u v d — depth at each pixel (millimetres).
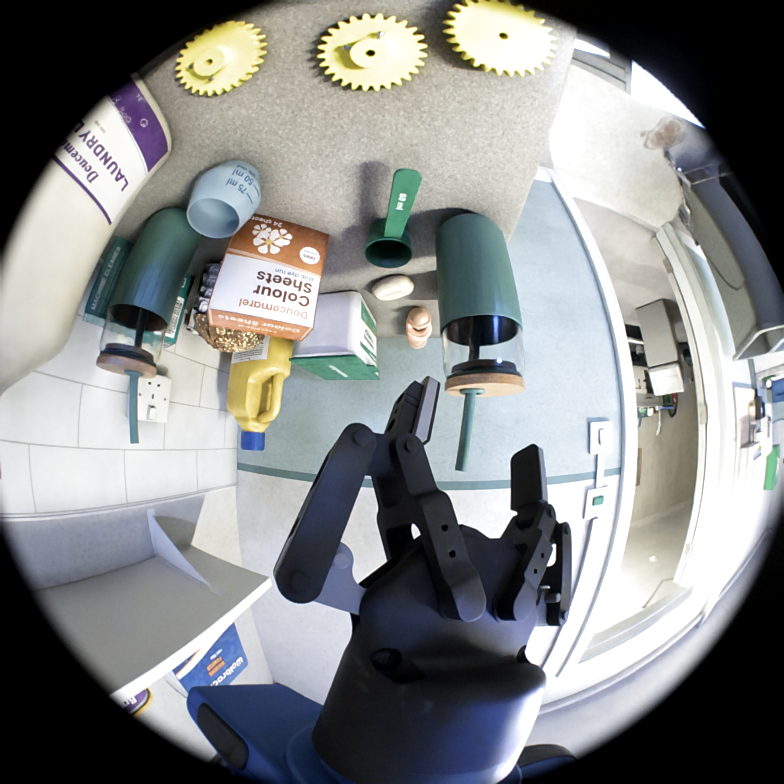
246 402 472
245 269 204
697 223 305
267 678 443
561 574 83
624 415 498
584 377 543
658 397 1663
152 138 55
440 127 119
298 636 507
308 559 53
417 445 88
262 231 214
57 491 108
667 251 652
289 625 516
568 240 608
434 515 71
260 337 345
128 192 69
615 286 1357
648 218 631
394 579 61
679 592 337
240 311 201
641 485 2023
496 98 80
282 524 572
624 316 1740
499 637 56
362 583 68
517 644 55
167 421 379
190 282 299
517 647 54
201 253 255
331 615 515
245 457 612
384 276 356
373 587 59
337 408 603
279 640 507
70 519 121
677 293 670
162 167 102
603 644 375
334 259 313
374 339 489
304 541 55
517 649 54
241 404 474
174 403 400
